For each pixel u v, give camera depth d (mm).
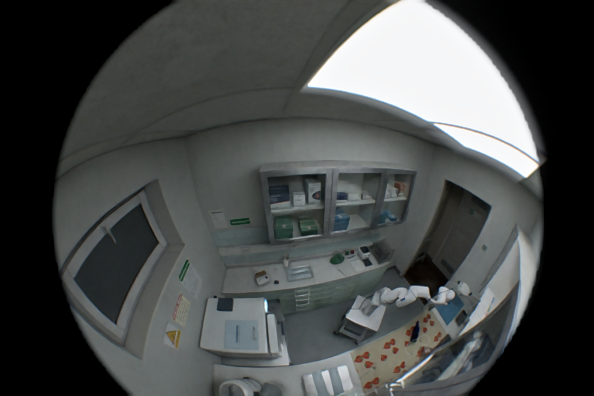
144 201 590
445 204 1945
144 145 440
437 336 586
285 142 1091
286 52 143
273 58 161
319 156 1196
